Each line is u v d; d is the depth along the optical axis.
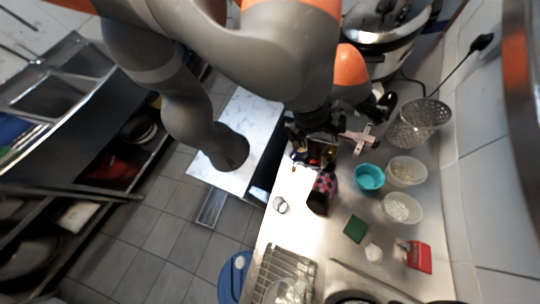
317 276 0.679
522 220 0.465
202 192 1.850
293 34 0.196
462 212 0.617
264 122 1.050
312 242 0.724
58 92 1.735
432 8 0.773
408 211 0.696
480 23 0.779
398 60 0.866
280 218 0.789
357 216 0.730
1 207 1.473
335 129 0.434
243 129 1.063
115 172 1.870
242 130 1.061
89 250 1.861
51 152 1.374
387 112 0.681
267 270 0.703
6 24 1.604
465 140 0.660
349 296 0.479
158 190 1.984
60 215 1.786
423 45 1.023
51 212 1.941
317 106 0.322
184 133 0.633
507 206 0.496
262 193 1.542
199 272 1.536
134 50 0.436
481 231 0.549
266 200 1.507
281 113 1.059
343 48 0.543
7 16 1.606
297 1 0.191
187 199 1.855
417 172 0.718
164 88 0.520
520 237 0.465
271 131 1.010
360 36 0.796
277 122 1.039
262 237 0.773
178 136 0.643
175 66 0.503
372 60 0.812
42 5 1.716
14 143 1.365
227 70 0.238
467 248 0.586
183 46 2.698
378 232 0.695
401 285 0.630
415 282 0.627
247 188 0.901
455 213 0.643
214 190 1.827
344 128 0.413
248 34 0.196
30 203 1.535
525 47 0.215
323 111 0.350
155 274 1.617
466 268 0.584
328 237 0.720
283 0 0.193
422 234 0.671
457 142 0.693
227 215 1.682
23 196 1.580
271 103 1.103
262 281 0.707
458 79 0.789
